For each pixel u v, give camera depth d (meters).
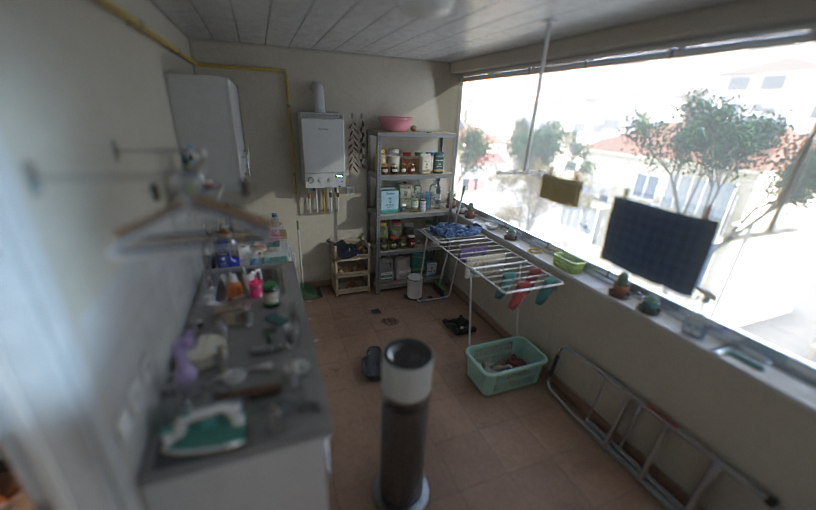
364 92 3.630
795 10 1.388
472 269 2.951
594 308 2.420
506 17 1.974
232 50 3.114
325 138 3.378
